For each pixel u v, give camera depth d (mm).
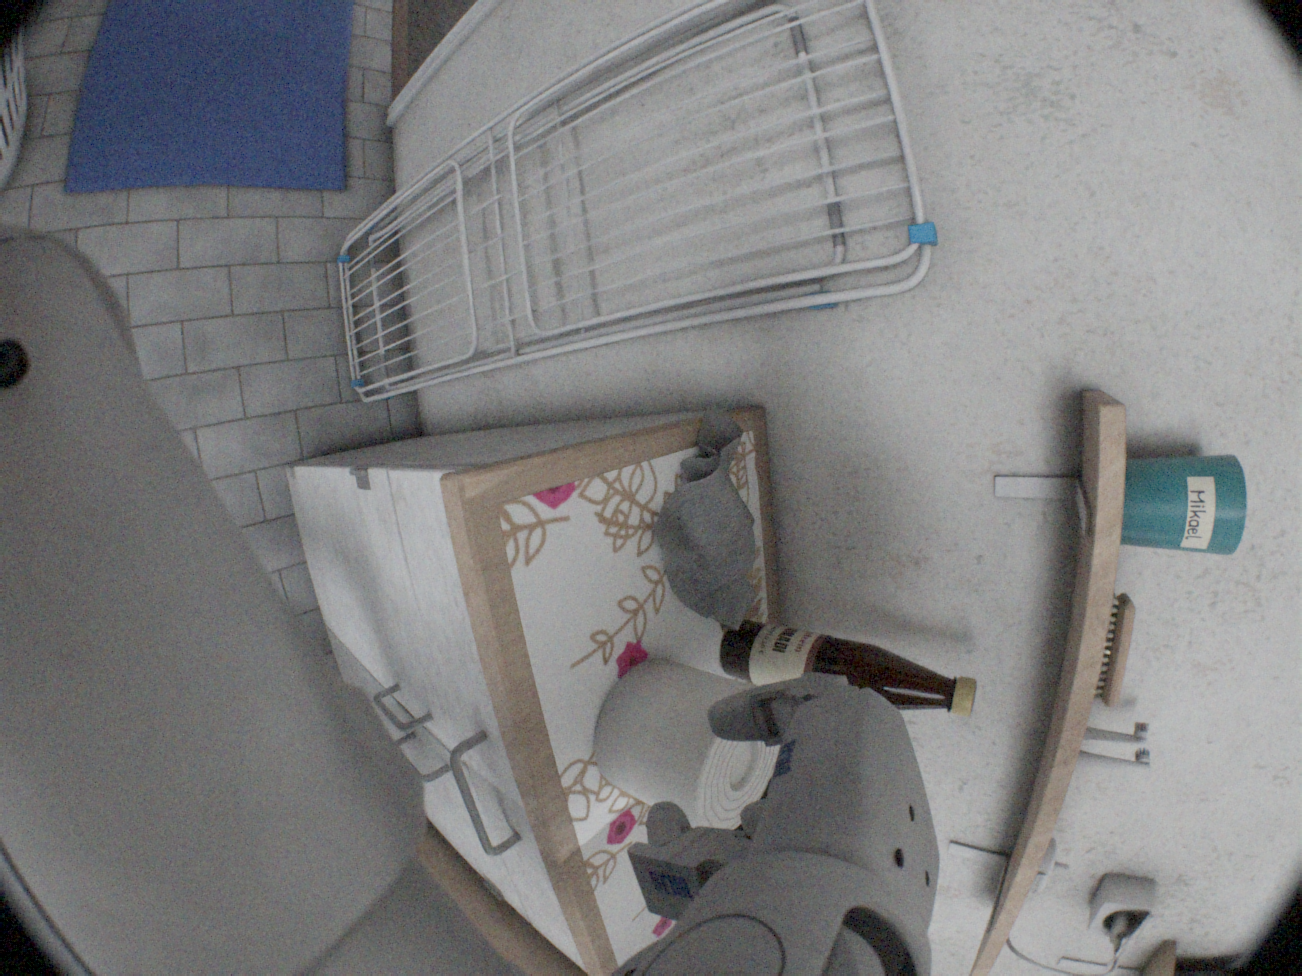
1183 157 223
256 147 758
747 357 530
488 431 794
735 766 324
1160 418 286
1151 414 290
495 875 532
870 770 116
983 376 379
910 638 467
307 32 778
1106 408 233
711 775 295
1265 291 205
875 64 364
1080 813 356
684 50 464
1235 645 253
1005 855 412
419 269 981
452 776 511
